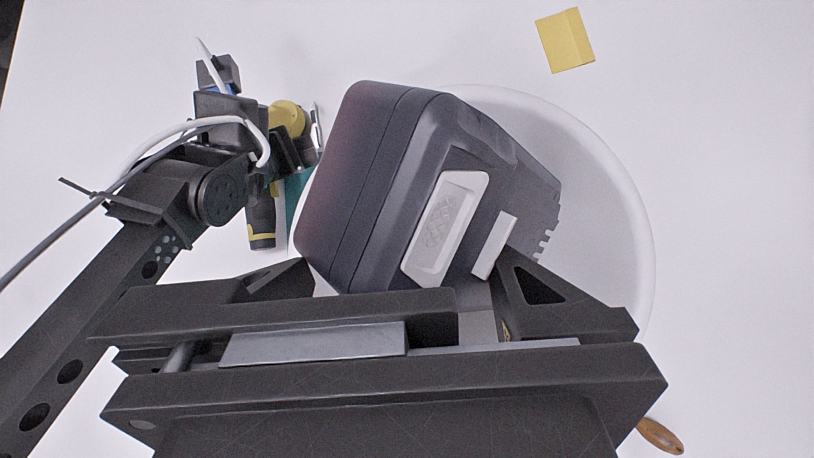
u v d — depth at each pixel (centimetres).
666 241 53.2
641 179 53.9
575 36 55.1
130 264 25.0
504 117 28.6
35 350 20.9
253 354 7.0
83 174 56.2
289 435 5.8
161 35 57.5
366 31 56.6
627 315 9.2
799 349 51.7
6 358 20.5
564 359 5.9
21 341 21.2
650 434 48.6
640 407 6.2
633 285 26.2
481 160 9.9
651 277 25.5
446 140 9.4
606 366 5.7
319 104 56.0
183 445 5.8
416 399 5.9
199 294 8.2
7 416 18.8
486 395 5.8
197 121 29.0
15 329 54.7
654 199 53.7
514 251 11.9
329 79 56.3
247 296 8.9
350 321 7.2
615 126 54.6
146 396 6.2
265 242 50.3
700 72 54.9
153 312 7.9
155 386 6.4
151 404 6.1
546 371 5.7
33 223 55.8
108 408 6.1
